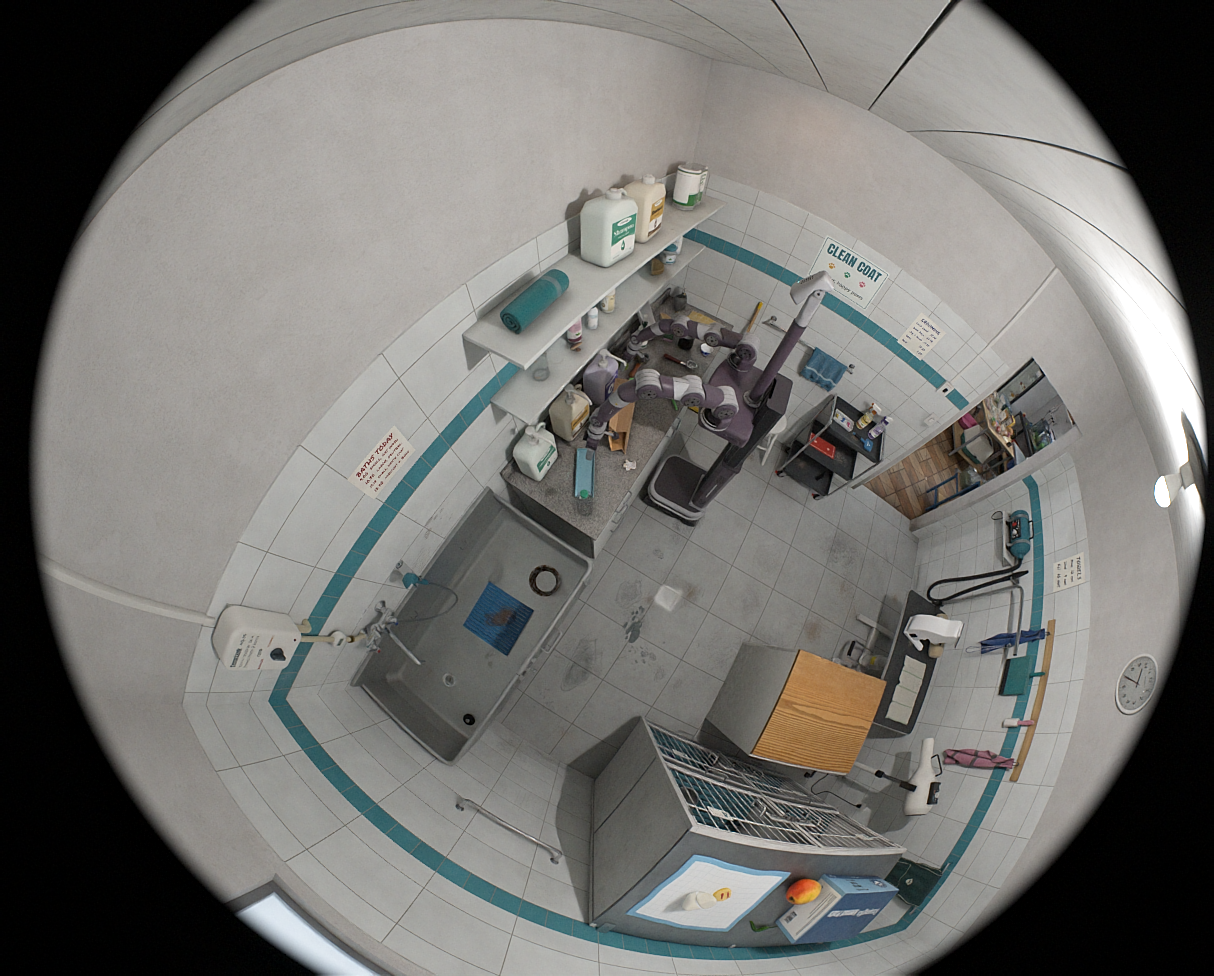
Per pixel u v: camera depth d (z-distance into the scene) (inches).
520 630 62.35
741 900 15.83
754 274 69.81
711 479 74.53
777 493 103.63
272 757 13.81
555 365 49.48
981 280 32.80
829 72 13.29
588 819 44.18
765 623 85.65
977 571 60.25
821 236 51.99
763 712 52.71
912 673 55.88
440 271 26.62
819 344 73.99
